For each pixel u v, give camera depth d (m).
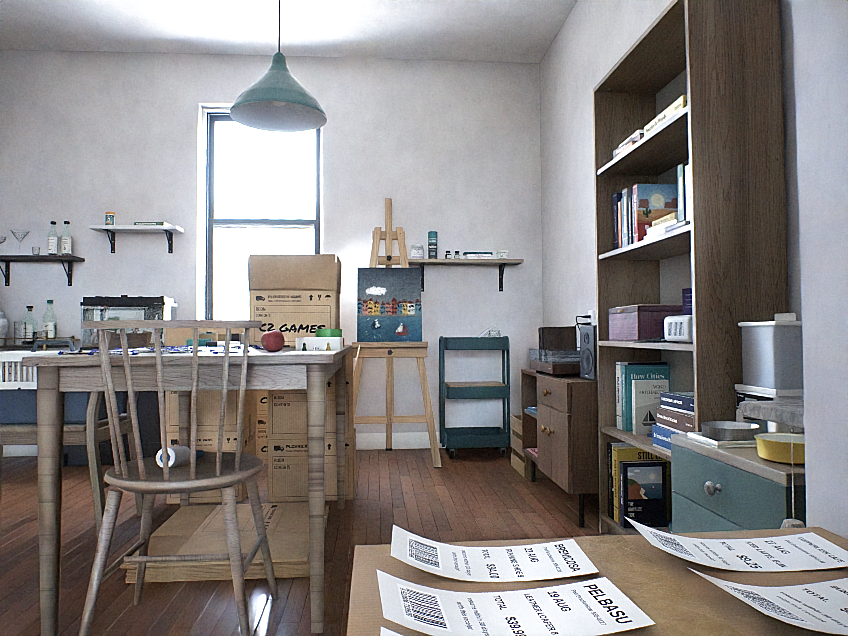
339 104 4.440
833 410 0.646
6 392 2.489
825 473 0.658
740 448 1.522
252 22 3.938
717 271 1.778
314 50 4.343
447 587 0.486
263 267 2.647
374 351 3.866
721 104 1.795
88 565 2.191
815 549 0.549
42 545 1.638
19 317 4.207
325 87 4.435
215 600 1.903
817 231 0.669
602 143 2.573
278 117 2.541
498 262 4.323
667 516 2.410
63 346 4.044
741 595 0.428
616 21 3.102
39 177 4.248
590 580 0.486
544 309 4.465
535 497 3.071
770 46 1.815
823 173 0.659
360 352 3.858
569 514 2.779
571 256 3.845
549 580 0.498
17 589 1.980
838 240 0.638
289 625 1.737
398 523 2.669
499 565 0.531
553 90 4.209
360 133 4.445
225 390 1.568
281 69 2.355
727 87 1.799
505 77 4.549
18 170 4.238
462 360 4.454
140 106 4.321
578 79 3.691
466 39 4.197
